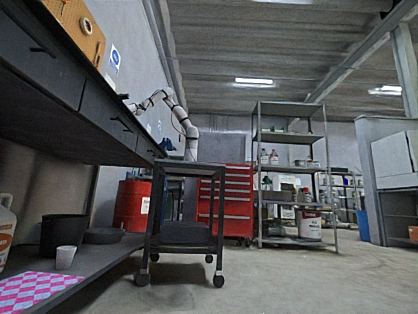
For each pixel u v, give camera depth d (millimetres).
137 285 1066
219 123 8767
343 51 5141
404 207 2889
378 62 5227
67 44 528
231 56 5259
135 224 1858
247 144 8545
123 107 876
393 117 3216
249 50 5229
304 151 8492
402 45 3648
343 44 4926
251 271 1399
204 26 4510
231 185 2268
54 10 1247
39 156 1221
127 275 1196
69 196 1509
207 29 4522
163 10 3866
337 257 1964
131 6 2412
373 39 4325
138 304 875
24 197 1136
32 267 770
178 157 5080
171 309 850
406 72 3544
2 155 1002
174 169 1492
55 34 497
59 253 765
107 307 837
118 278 1144
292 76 5971
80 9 1484
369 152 3084
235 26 4508
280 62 5657
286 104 2656
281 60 5292
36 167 1204
